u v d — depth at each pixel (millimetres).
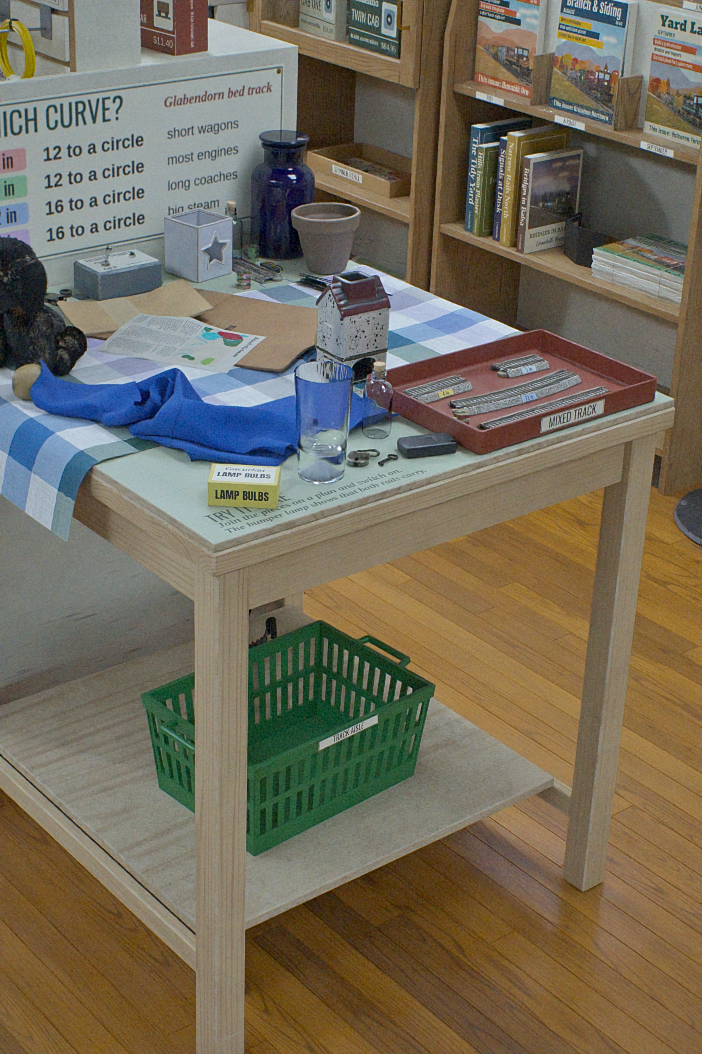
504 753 2977
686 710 3452
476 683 3513
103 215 2940
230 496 2220
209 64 2963
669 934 2857
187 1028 2629
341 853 2720
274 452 2350
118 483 2278
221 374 2609
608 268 4307
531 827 3099
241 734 2302
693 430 4283
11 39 2928
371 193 4884
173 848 2717
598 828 2900
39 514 2383
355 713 2980
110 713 3043
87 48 2831
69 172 2871
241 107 3033
